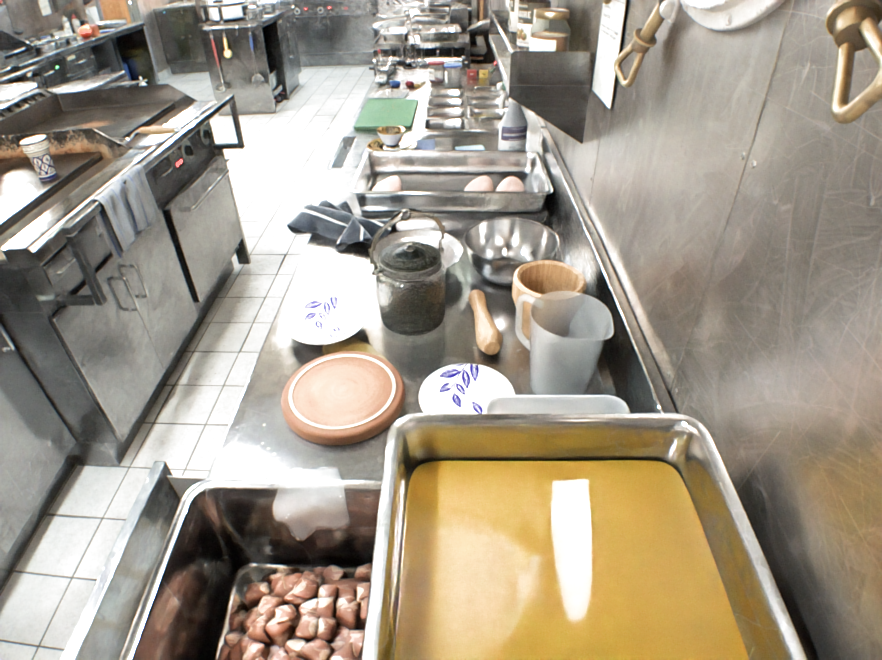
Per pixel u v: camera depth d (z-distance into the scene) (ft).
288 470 2.474
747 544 1.384
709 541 1.559
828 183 1.242
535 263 3.211
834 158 1.213
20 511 4.897
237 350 7.794
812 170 1.302
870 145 1.088
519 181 4.944
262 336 8.051
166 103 7.814
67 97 7.747
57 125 7.218
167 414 6.775
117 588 2.312
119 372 5.767
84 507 5.634
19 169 5.799
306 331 3.245
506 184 4.862
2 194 5.207
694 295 2.029
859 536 1.117
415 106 7.124
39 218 4.675
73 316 4.990
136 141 6.678
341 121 16.716
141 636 1.407
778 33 1.409
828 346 1.255
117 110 7.660
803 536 1.325
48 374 5.158
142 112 7.470
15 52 12.875
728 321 1.767
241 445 2.592
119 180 5.047
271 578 1.962
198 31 22.663
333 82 21.108
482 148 5.505
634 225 2.723
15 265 4.328
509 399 2.429
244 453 2.553
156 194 6.578
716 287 1.851
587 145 3.642
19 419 4.944
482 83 8.363
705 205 1.924
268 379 2.968
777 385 1.477
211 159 8.179
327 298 3.426
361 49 23.302
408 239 3.986
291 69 19.328
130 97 7.778
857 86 1.113
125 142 6.357
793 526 1.373
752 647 1.285
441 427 1.777
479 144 6.003
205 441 6.419
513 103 5.211
